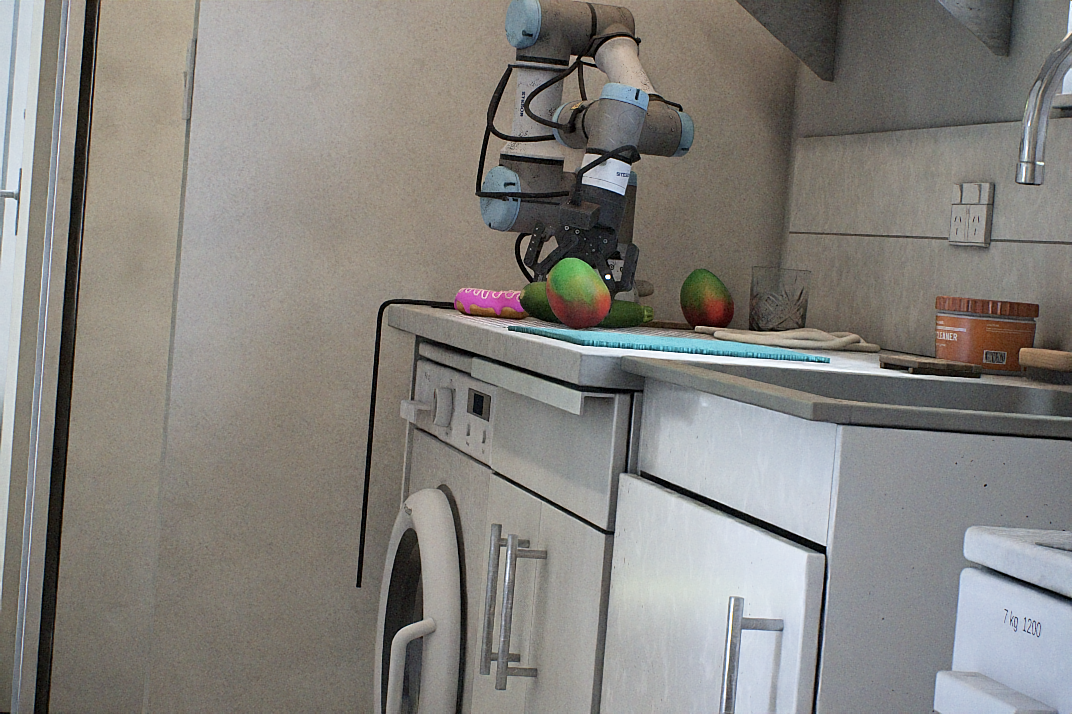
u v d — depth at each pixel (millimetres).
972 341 2793
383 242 3777
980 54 3161
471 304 3378
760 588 2039
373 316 3780
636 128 3310
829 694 1941
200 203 3718
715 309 3420
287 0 3727
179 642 3749
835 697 1942
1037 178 2257
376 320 3781
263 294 3745
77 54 4846
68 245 4997
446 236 3795
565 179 3561
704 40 3859
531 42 3513
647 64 3843
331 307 3766
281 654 3781
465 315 3416
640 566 2408
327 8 3740
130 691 4936
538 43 3514
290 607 3780
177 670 3751
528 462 2895
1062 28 2920
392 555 3546
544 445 2820
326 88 3746
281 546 3772
